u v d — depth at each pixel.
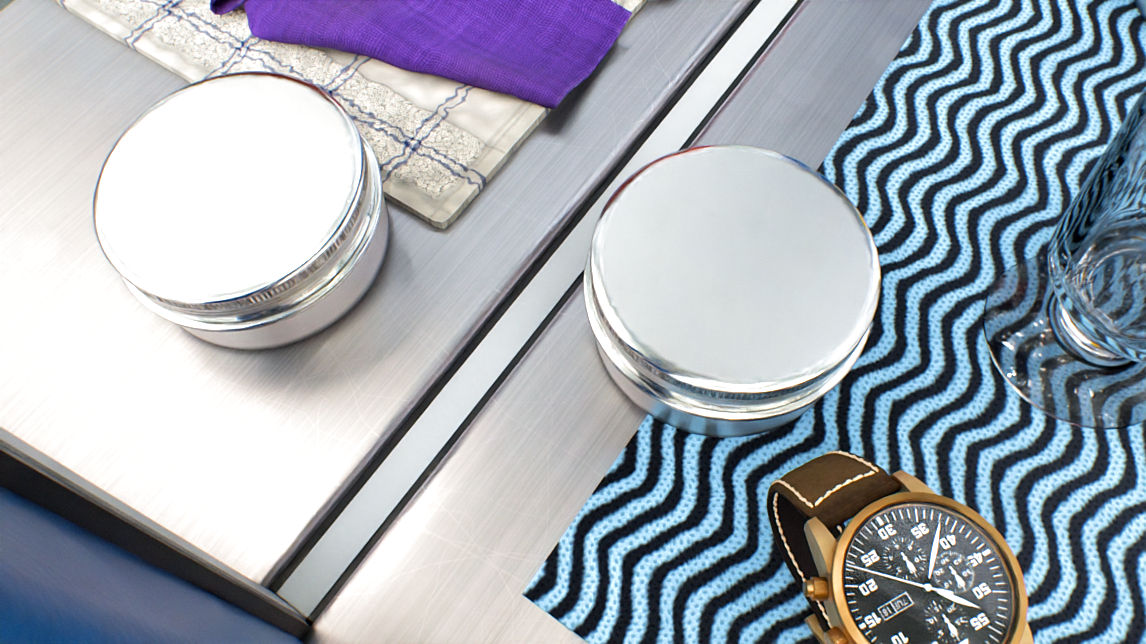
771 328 0.246
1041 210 0.311
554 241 0.314
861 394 0.280
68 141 0.328
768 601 0.251
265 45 0.344
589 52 0.339
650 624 0.248
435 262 0.303
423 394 0.285
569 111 0.333
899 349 0.287
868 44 0.348
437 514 0.264
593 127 0.330
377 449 0.276
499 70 0.324
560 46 0.338
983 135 0.326
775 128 0.329
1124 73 0.339
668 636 0.247
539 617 0.250
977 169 0.319
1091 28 0.350
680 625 0.248
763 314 0.248
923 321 0.291
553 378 0.284
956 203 0.312
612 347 0.259
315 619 0.256
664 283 0.253
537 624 0.249
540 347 0.289
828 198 0.266
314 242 0.259
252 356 0.288
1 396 0.282
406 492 0.273
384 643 0.247
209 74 0.337
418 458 0.277
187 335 0.291
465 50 0.330
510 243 0.307
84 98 0.338
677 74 0.342
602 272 0.255
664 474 0.268
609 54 0.346
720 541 0.259
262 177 0.269
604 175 0.324
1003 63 0.342
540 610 0.251
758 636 0.247
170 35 0.347
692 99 0.342
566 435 0.275
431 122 0.326
